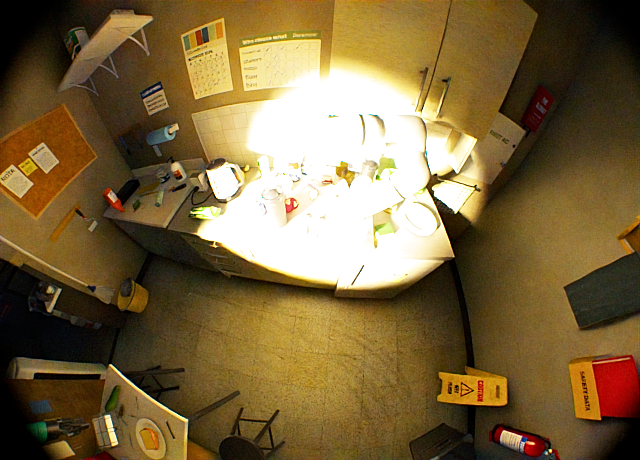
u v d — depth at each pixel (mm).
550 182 495
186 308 1158
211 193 869
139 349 733
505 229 934
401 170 360
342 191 856
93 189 553
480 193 1065
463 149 736
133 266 1079
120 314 788
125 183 923
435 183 1073
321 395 883
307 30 413
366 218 702
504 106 495
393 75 389
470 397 565
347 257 764
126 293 879
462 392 647
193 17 239
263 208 759
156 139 675
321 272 1022
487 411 474
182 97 591
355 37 299
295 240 718
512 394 384
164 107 603
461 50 250
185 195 881
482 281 1125
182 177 948
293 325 1239
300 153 978
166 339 911
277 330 1197
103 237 702
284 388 894
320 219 796
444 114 461
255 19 339
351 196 493
